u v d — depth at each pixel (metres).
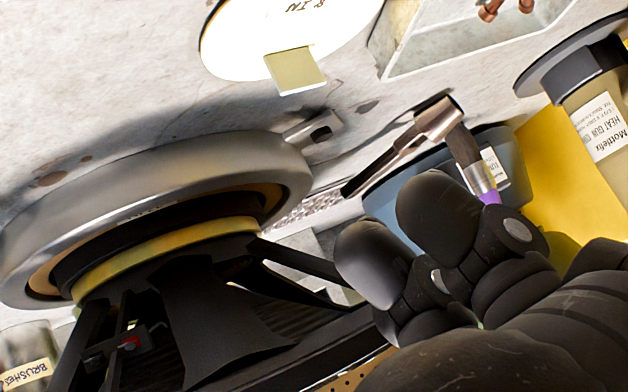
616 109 0.412
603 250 0.071
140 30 0.171
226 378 0.219
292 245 0.713
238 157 0.285
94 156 0.243
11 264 0.263
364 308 0.271
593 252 0.072
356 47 0.260
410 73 0.262
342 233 0.146
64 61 0.166
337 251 0.144
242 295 0.332
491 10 0.257
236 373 0.221
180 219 0.297
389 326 0.139
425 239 0.121
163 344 0.288
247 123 0.292
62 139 0.213
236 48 0.203
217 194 0.318
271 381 0.204
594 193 0.678
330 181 0.519
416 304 0.133
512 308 0.103
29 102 0.177
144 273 0.294
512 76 0.445
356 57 0.271
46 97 0.179
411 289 0.134
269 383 0.203
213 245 0.312
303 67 0.222
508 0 0.276
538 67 0.425
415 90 0.366
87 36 0.160
